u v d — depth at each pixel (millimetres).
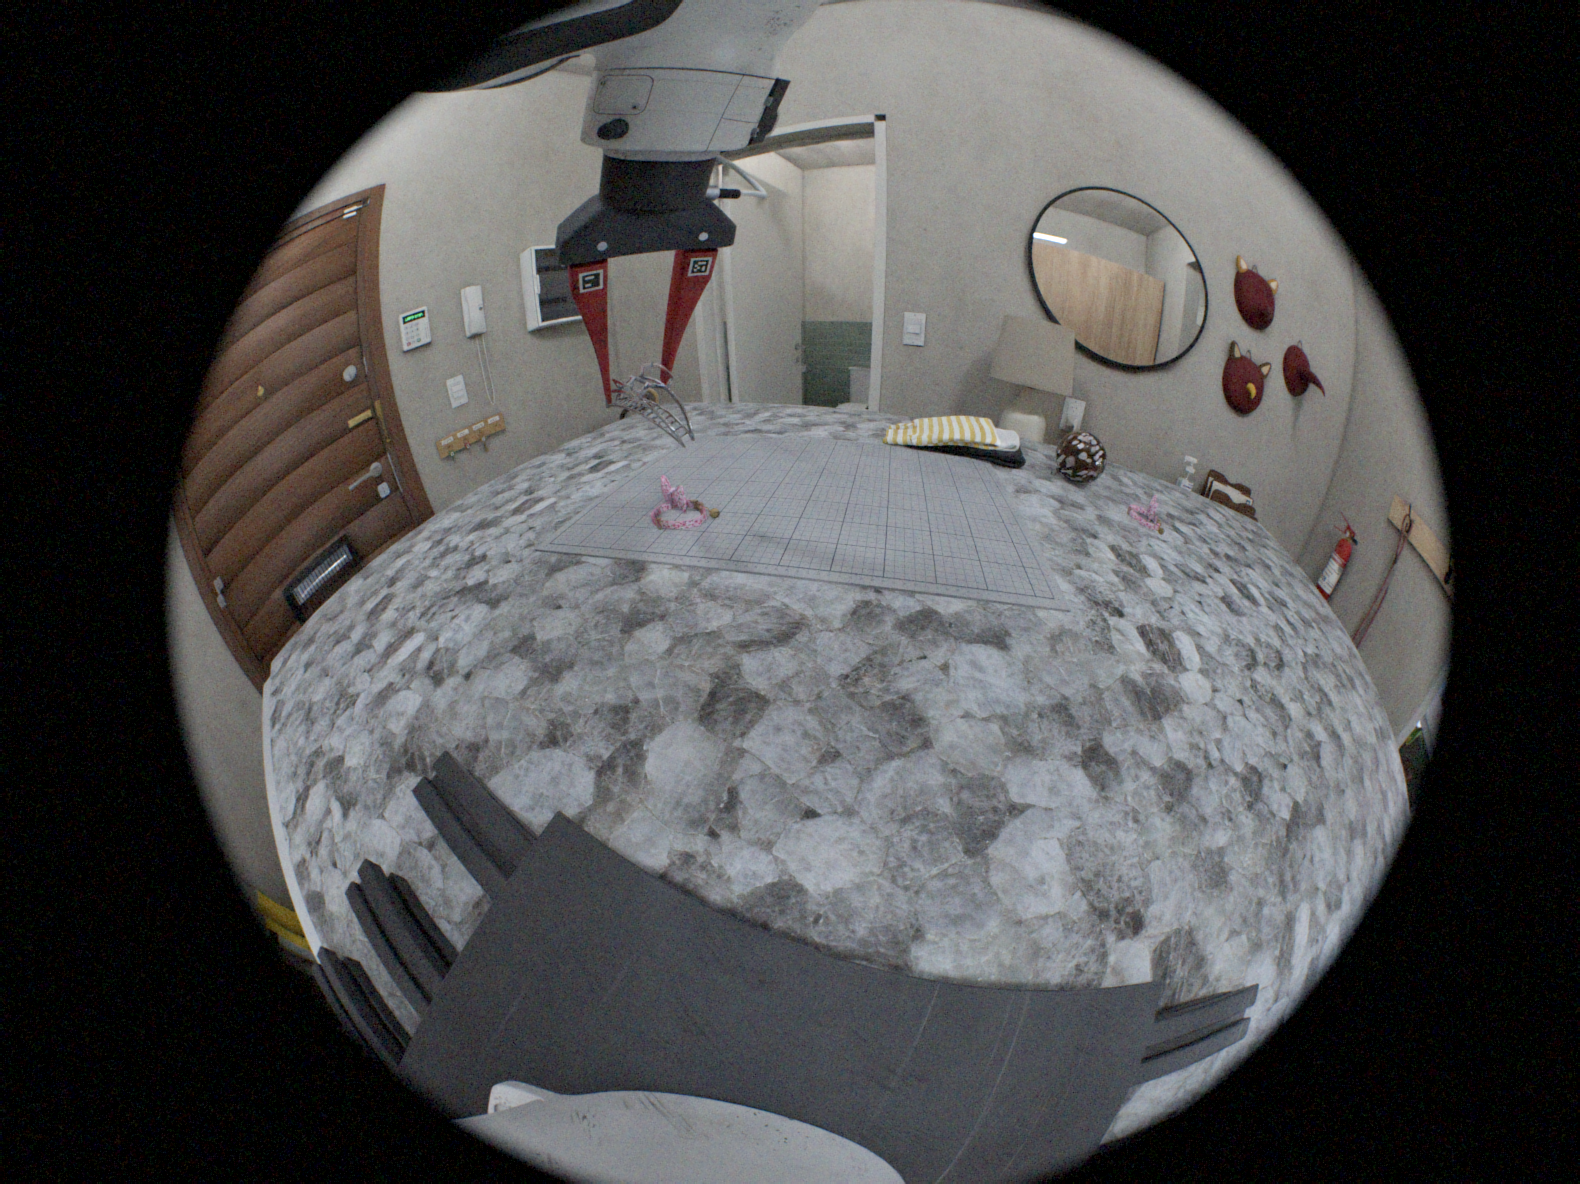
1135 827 155
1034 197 622
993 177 629
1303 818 91
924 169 693
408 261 458
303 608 518
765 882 158
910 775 205
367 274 331
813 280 2875
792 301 1809
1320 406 387
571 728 223
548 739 214
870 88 482
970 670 266
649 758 212
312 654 231
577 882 113
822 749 221
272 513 338
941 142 594
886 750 219
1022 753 210
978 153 580
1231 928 69
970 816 182
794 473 555
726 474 558
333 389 445
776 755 217
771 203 1280
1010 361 839
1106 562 383
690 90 51
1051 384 807
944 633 297
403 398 735
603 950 92
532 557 394
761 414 898
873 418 864
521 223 771
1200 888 105
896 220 860
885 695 252
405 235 369
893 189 781
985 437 606
